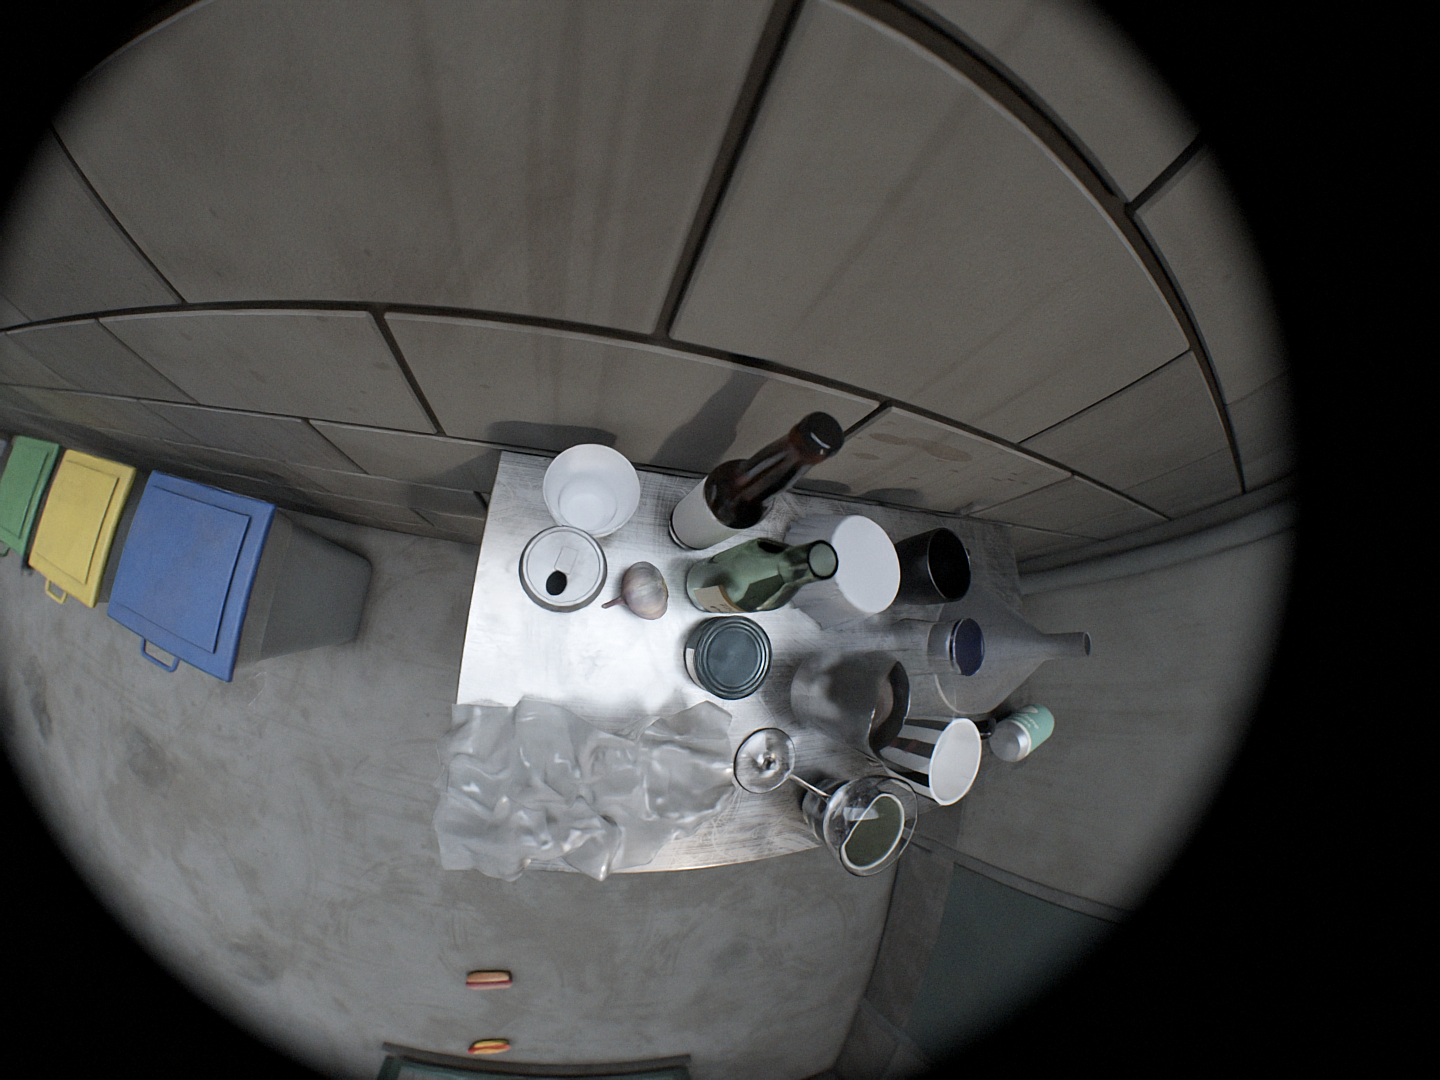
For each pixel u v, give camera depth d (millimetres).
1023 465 307
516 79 93
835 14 60
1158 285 90
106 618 693
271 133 93
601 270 181
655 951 690
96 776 436
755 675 327
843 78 79
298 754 766
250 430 414
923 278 150
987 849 585
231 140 89
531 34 78
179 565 446
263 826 633
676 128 110
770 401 278
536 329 230
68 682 525
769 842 285
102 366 241
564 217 152
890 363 215
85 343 194
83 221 84
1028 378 191
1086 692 524
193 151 85
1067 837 384
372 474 547
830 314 188
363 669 915
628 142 117
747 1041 500
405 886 674
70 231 83
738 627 342
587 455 341
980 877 548
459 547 1106
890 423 281
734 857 276
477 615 335
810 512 437
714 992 620
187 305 193
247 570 487
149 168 81
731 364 246
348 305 215
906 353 203
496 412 334
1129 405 174
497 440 390
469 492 585
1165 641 355
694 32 75
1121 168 55
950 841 714
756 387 264
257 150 98
